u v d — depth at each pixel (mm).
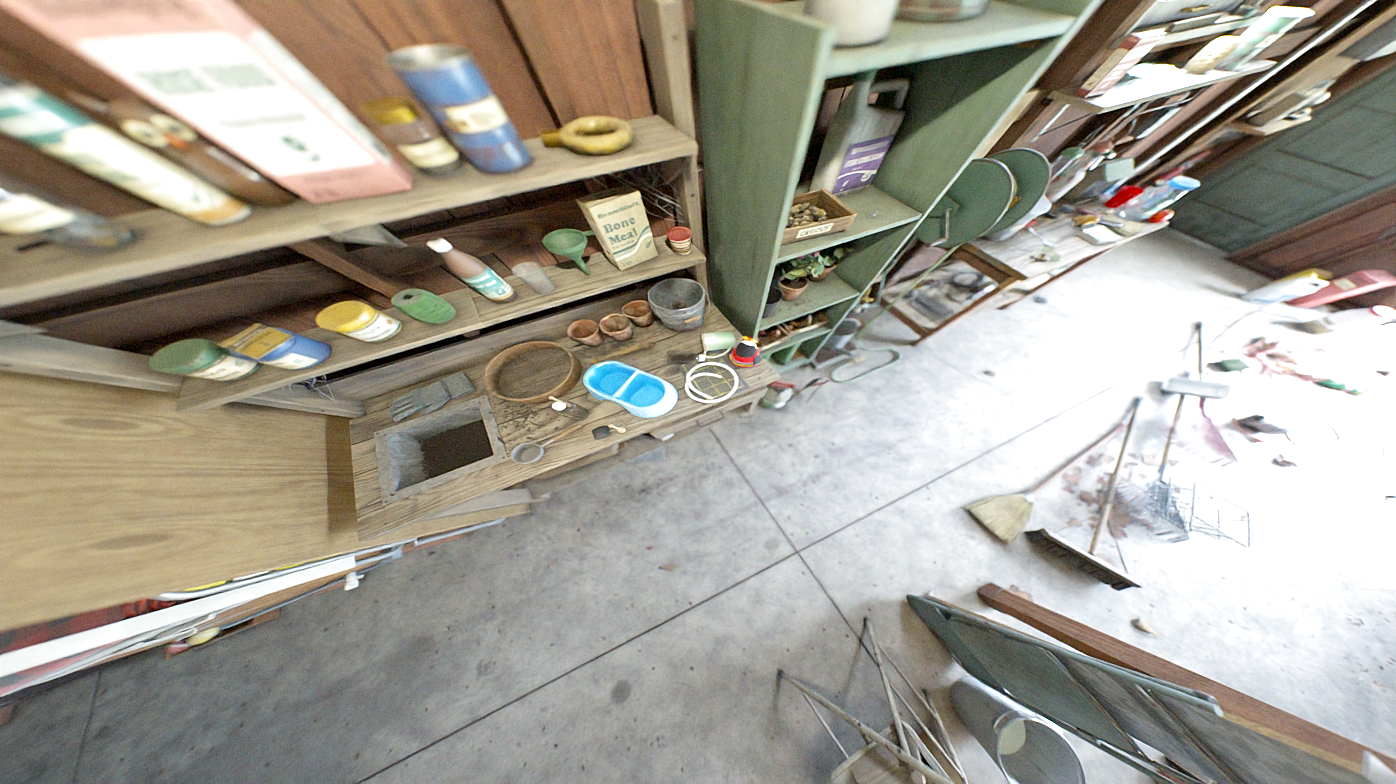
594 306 984
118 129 374
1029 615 1136
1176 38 899
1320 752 533
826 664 1245
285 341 574
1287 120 1748
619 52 528
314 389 831
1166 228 2639
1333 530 1473
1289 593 1351
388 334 660
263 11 369
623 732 1153
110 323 559
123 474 567
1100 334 2076
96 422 575
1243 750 618
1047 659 887
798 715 1172
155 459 610
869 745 846
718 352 1033
